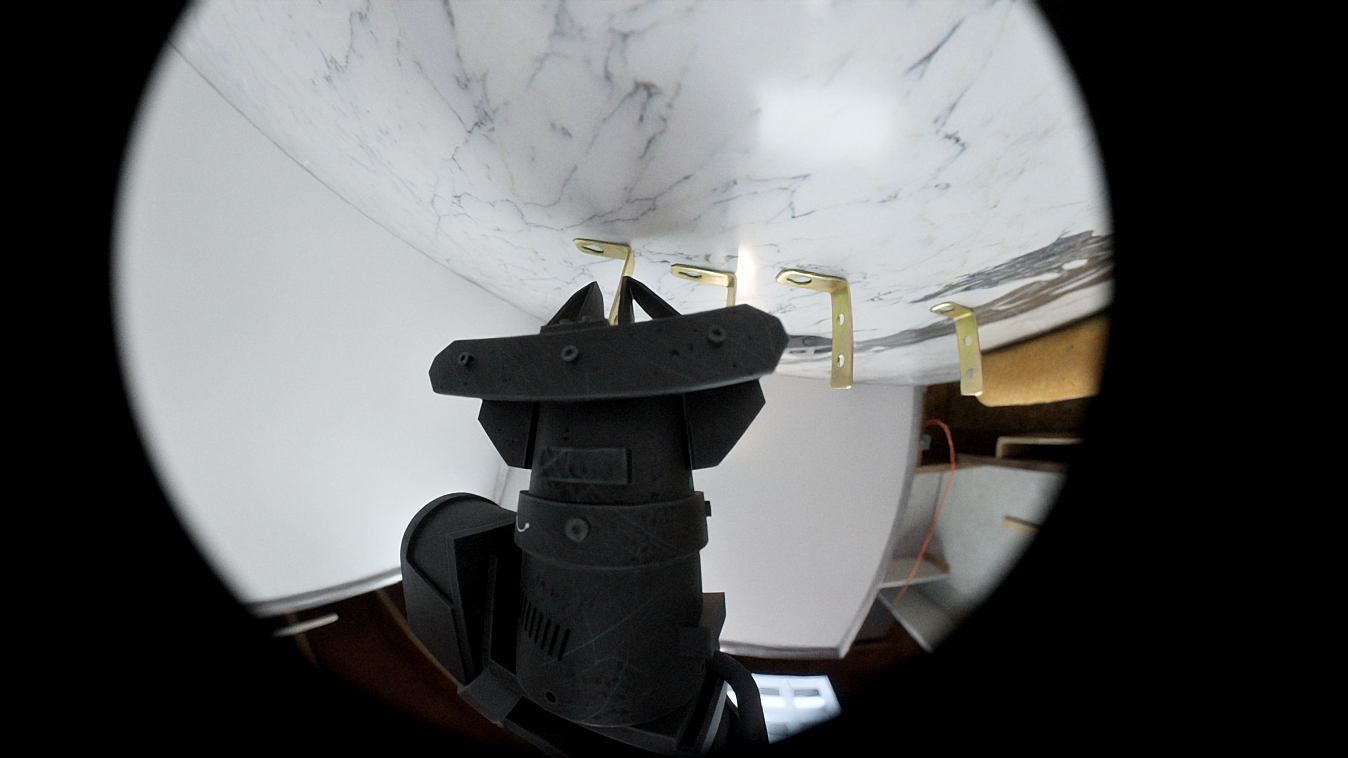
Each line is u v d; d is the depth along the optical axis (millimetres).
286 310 169
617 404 65
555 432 63
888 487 254
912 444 271
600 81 60
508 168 108
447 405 438
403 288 353
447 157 109
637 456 54
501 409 85
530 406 84
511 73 61
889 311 112
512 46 52
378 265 307
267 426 111
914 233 58
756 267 125
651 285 196
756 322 56
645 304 127
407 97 73
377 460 268
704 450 60
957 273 57
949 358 139
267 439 104
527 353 66
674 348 57
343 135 102
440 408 420
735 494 410
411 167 126
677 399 76
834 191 64
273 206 143
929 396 641
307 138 110
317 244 211
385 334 321
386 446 293
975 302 60
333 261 236
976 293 56
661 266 159
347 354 255
